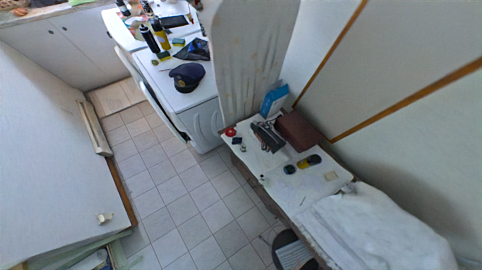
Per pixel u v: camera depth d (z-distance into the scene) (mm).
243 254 1340
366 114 723
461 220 680
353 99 733
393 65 545
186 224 1429
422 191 747
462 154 555
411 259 590
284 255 981
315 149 995
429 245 563
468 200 618
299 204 848
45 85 1483
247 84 908
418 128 617
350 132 872
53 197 916
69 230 882
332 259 745
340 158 1084
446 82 478
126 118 1917
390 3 469
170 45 1070
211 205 1506
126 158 1692
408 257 595
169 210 1476
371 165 904
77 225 939
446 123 543
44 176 945
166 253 1329
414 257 585
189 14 1203
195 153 1738
